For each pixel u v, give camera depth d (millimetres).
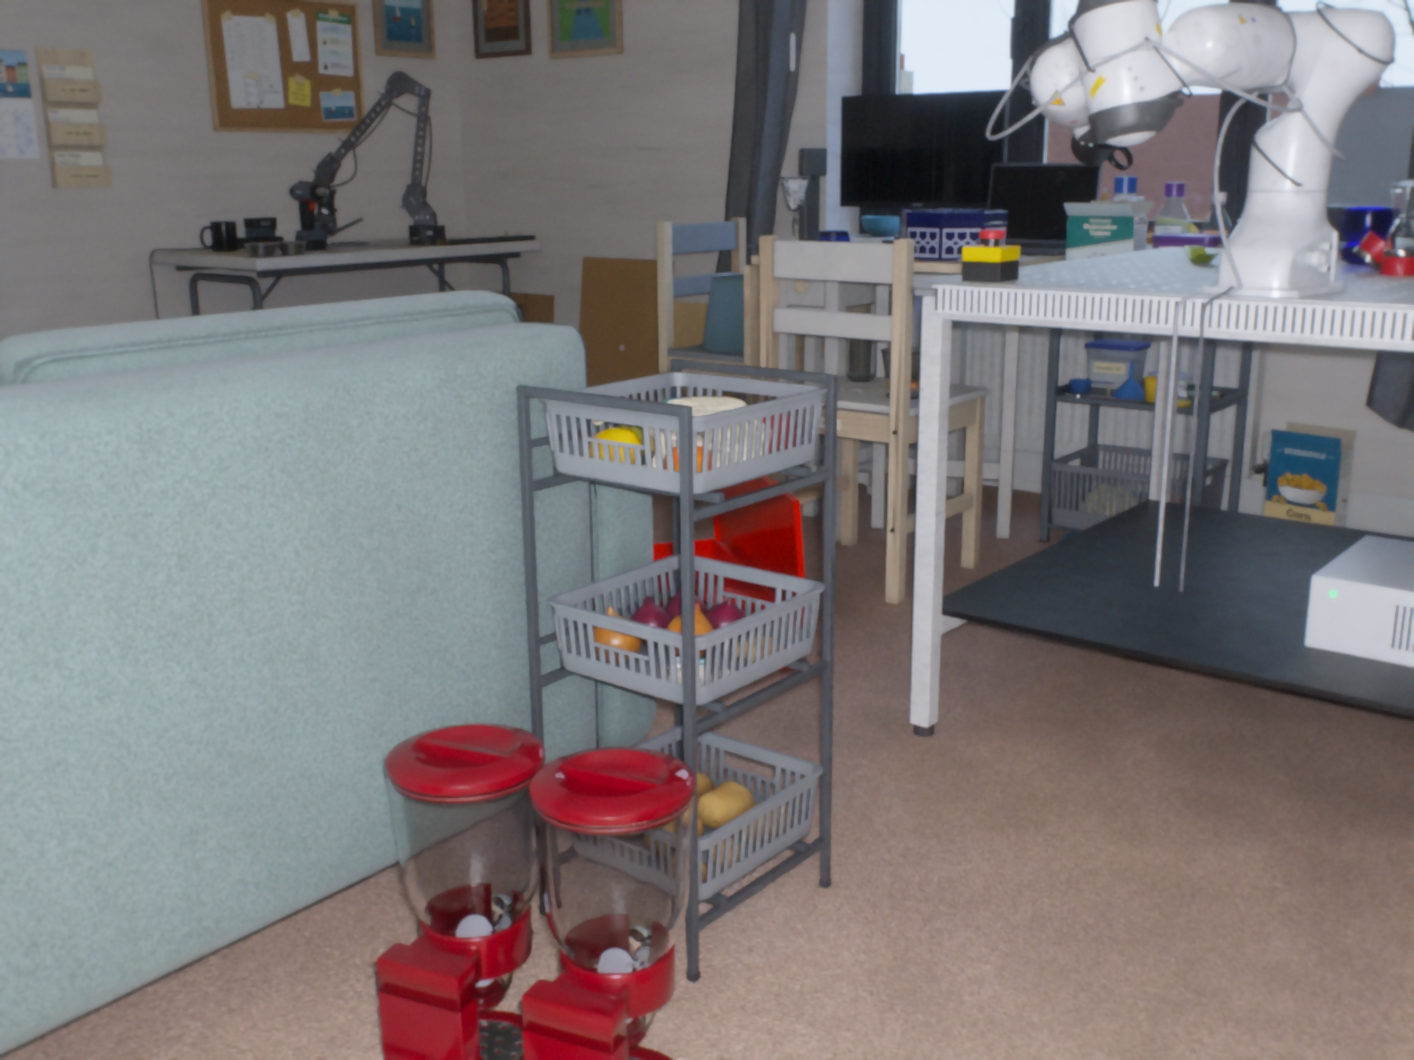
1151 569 2635
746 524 3118
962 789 2244
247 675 1486
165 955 1464
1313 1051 1576
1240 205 3946
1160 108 1812
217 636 1450
